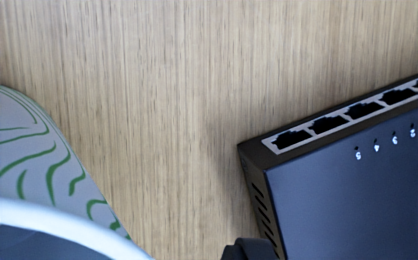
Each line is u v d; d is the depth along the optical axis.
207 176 0.204
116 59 0.181
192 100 0.193
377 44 0.209
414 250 0.213
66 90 0.179
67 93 0.179
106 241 0.076
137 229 0.202
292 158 0.184
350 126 0.193
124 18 0.178
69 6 0.171
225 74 0.194
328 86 0.208
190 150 0.199
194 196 0.205
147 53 0.183
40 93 0.177
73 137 0.184
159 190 0.200
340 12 0.200
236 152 0.205
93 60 0.179
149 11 0.179
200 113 0.196
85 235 0.075
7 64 0.171
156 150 0.195
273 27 0.194
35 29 0.170
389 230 0.206
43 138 0.126
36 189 0.087
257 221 0.214
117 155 0.191
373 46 0.209
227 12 0.187
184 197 0.204
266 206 0.194
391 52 0.212
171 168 0.199
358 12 0.203
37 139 0.121
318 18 0.198
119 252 0.077
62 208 0.084
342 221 0.198
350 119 0.198
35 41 0.171
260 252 0.097
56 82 0.177
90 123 0.185
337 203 0.195
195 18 0.185
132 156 0.193
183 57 0.188
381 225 0.204
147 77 0.186
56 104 0.179
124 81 0.184
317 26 0.199
